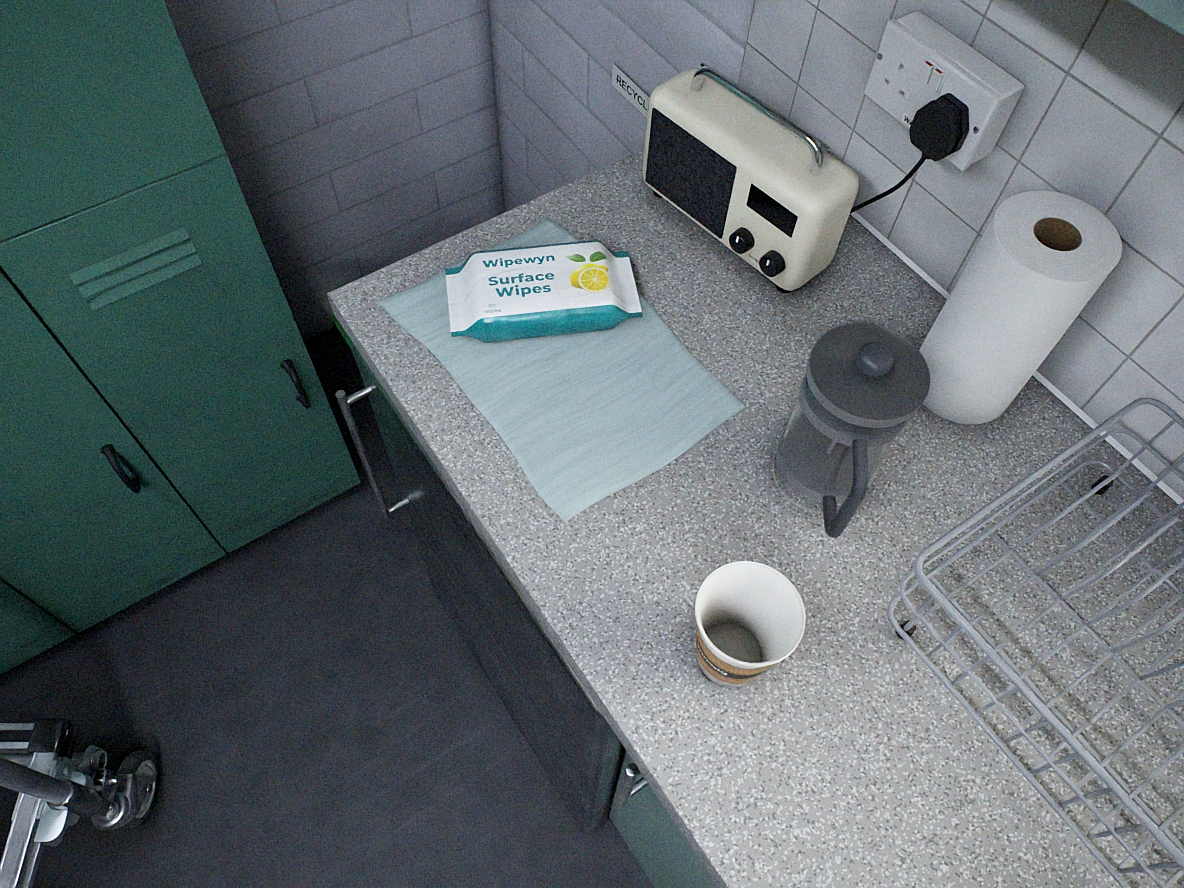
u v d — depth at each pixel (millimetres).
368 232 1992
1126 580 866
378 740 1655
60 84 951
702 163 999
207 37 1471
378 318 1018
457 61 1792
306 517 1892
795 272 996
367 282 1046
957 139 862
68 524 1454
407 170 1926
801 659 819
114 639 1746
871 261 1078
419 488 1174
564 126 1700
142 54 977
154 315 1245
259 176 1724
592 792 1196
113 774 1451
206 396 1420
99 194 1067
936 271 1046
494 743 1656
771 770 767
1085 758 657
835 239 995
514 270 989
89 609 1653
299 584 1813
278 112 1645
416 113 1829
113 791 1446
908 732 786
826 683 808
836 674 812
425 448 964
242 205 1194
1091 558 877
